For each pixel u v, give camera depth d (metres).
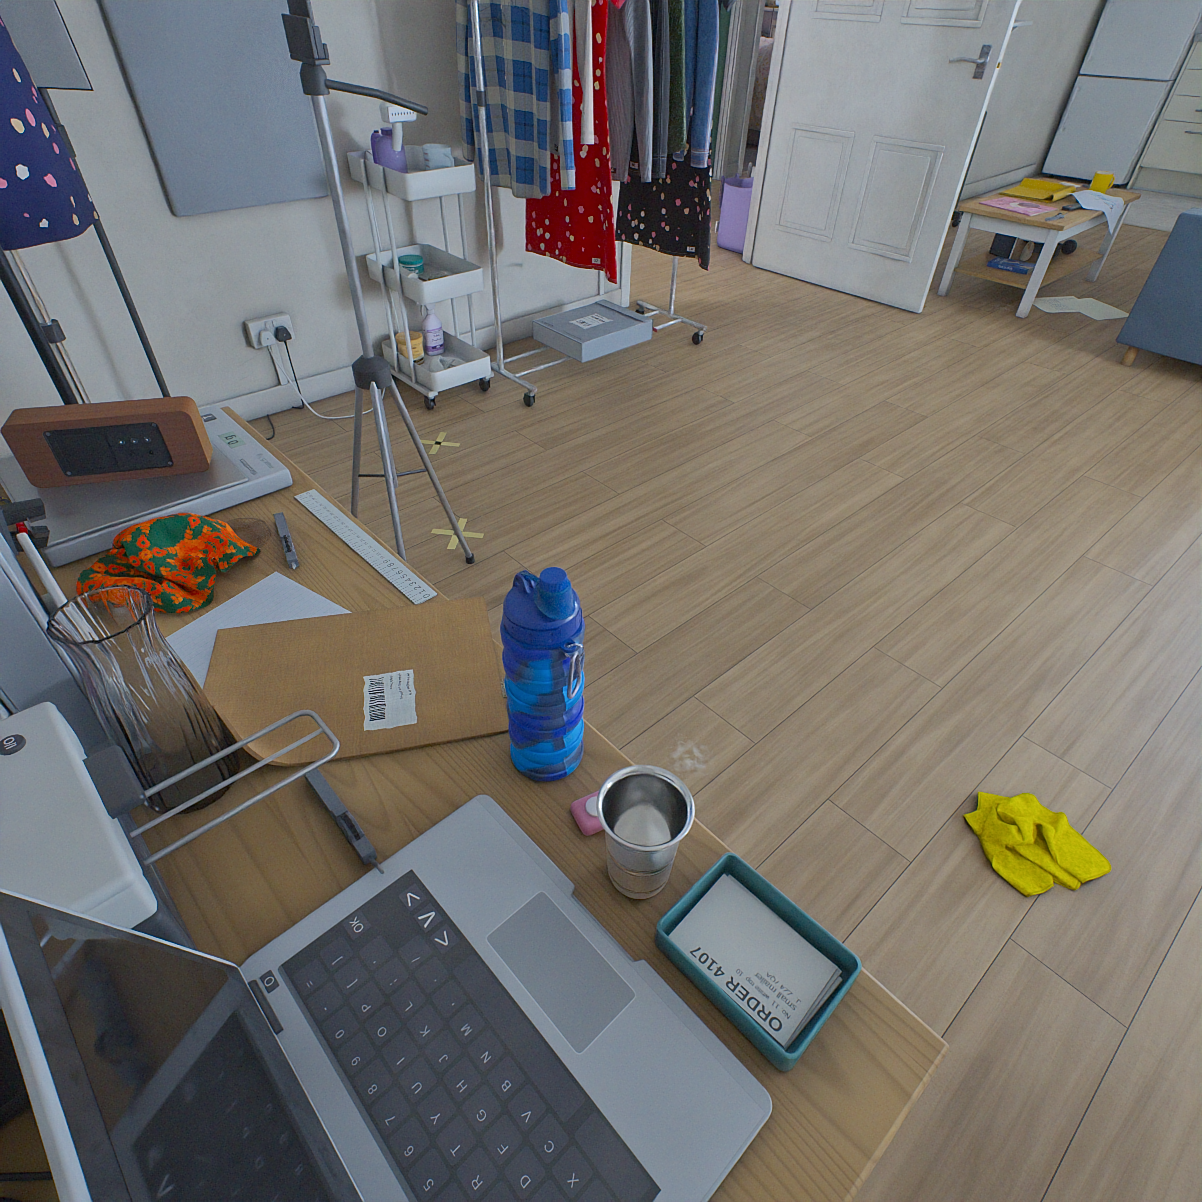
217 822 0.559
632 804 0.605
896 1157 1.098
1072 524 2.348
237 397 2.685
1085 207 3.630
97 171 2.140
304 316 2.713
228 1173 0.363
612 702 1.743
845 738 1.677
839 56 3.492
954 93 3.235
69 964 0.384
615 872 0.586
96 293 2.273
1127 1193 1.079
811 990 0.544
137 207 2.238
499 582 2.072
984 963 1.309
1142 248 4.625
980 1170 1.091
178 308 2.434
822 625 1.964
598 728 1.683
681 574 2.117
